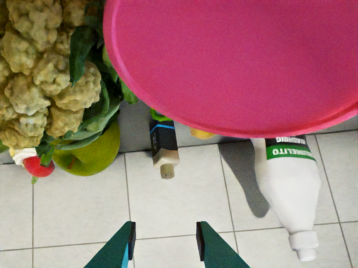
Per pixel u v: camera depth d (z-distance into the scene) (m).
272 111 0.256
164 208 0.615
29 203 0.639
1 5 0.277
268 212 0.599
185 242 0.594
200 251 0.204
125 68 0.258
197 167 0.634
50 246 0.610
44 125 0.325
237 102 0.258
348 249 0.570
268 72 0.226
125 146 0.638
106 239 0.606
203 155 0.641
